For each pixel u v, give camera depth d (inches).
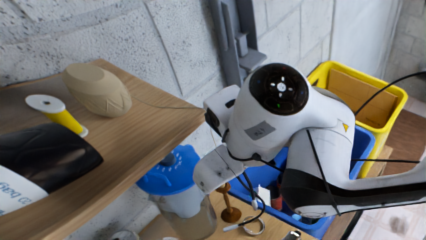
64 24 23.51
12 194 17.21
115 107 21.44
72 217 18.48
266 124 15.92
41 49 22.95
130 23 26.09
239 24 35.27
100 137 21.46
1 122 20.97
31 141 17.63
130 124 22.33
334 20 55.00
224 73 36.69
